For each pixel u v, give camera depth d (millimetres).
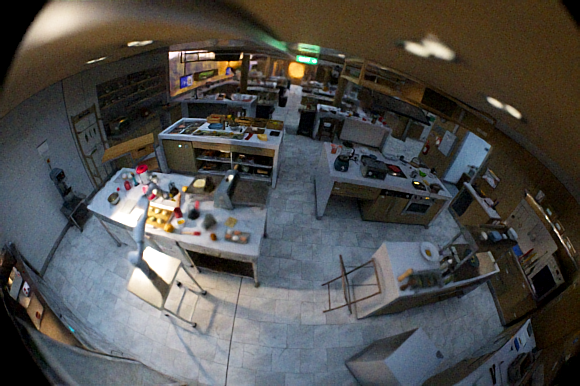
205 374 1035
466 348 1323
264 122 3531
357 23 449
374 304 1601
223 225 1605
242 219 1707
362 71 1614
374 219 3123
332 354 1481
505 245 1222
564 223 873
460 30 188
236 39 1382
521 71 145
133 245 1769
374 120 5175
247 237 1531
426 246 1694
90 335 502
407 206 2892
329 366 1362
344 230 2983
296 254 2489
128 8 96
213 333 1439
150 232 1329
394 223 3306
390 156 3451
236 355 1313
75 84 1061
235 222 1651
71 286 885
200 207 1705
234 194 1783
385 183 2607
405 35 403
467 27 159
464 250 1755
